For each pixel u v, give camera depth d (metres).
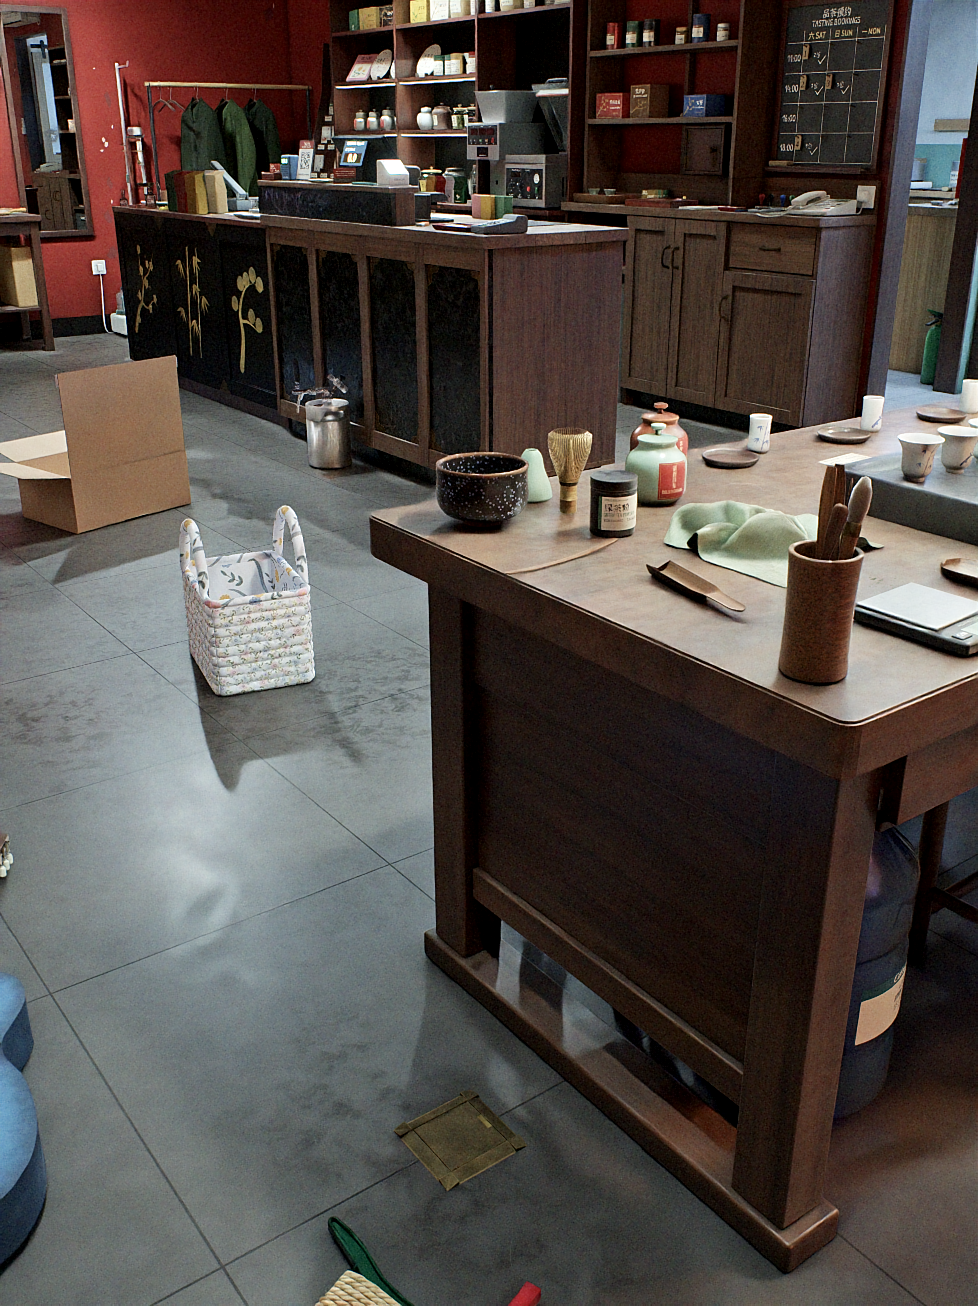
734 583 1.369
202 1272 1.377
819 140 5.021
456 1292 1.353
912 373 6.668
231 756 2.532
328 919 2.003
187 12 7.744
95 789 2.404
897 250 4.964
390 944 1.941
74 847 2.206
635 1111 1.545
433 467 4.399
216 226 5.474
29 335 7.723
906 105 4.722
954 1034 1.743
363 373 4.635
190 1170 1.514
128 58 7.622
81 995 1.824
